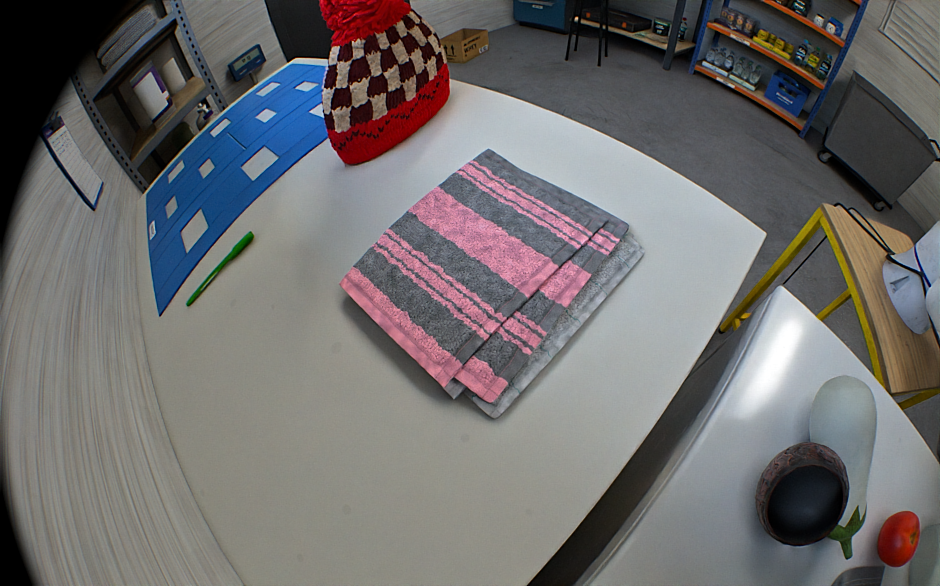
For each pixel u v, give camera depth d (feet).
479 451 0.990
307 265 1.204
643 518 0.945
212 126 1.843
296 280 1.182
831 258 4.757
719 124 5.870
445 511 0.932
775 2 3.594
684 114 5.900
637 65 6.707
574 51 6.899
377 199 1.310
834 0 2.787
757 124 6.056
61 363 0.369
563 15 6.631
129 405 0.772
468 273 1.088
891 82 3.447
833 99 5.292
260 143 1.556
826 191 5.411
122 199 1.332
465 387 1.004
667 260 1.209
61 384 0.348
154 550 0.508
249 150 1.543
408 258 1.109
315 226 1.273
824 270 4.652
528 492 0.955
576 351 1.090
